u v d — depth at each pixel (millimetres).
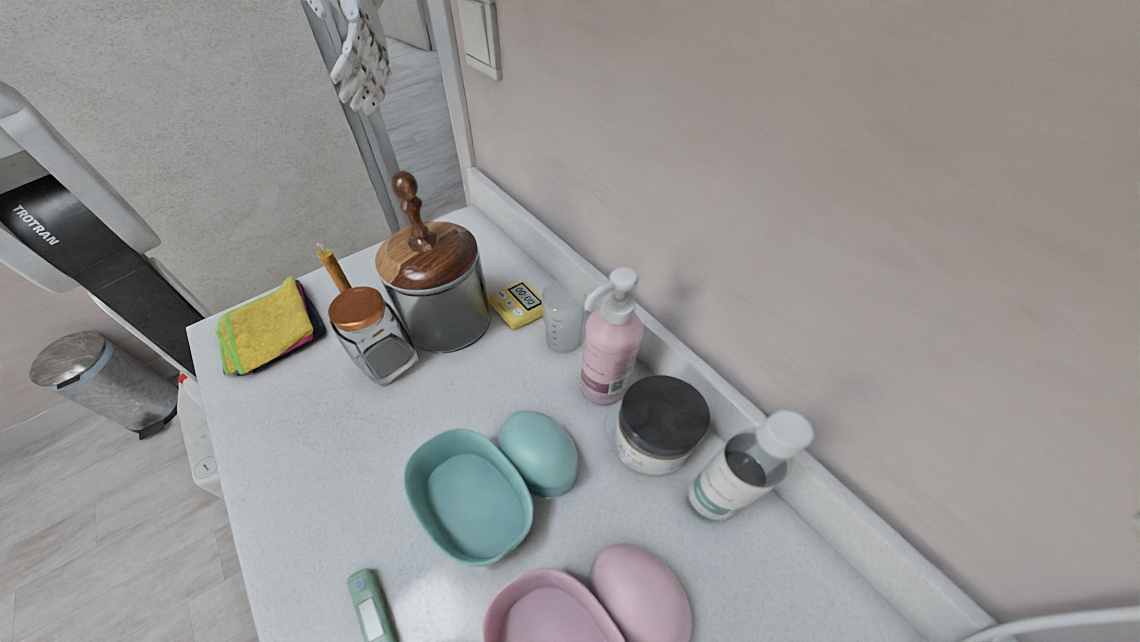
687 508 389
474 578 367
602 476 411
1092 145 153
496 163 589
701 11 249
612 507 394
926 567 295
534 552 376
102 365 1296
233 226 1292
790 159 251
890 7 180
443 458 421
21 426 1478
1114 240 160
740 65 247
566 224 516
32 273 610
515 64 433
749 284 328
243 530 402
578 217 485
